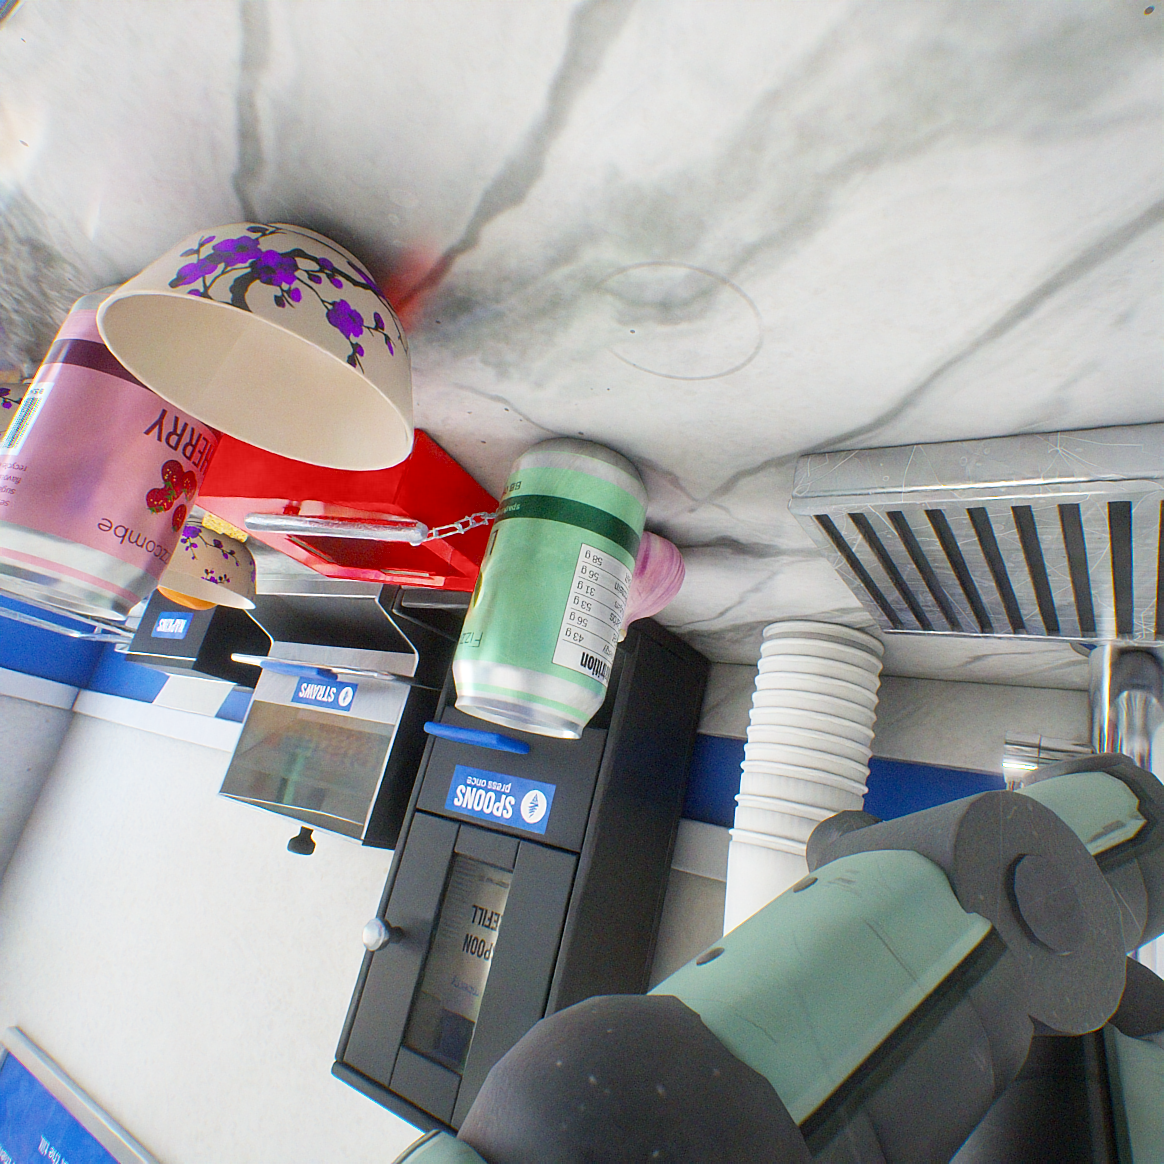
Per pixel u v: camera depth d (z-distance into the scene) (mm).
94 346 280
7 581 297
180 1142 802
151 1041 886
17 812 1240
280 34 180
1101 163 163
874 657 487
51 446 268
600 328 257
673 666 593
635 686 549
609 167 194
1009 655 466
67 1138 894
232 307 202
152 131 219
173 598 680
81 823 1157
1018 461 253
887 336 228
